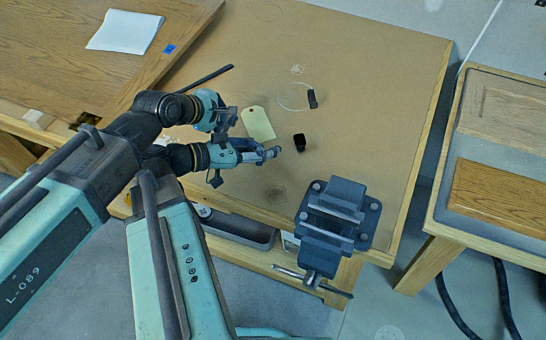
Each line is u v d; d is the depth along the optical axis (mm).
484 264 1677
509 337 1513
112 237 1689
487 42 1126
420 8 1115
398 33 1167
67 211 462
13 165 1565
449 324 1533
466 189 907
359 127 956
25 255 422
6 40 1016
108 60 987
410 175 881
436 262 1201
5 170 1635
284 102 994
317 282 684
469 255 1698
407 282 1453
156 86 1010
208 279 423
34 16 1075
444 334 1511
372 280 1622
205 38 1124
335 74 1058
